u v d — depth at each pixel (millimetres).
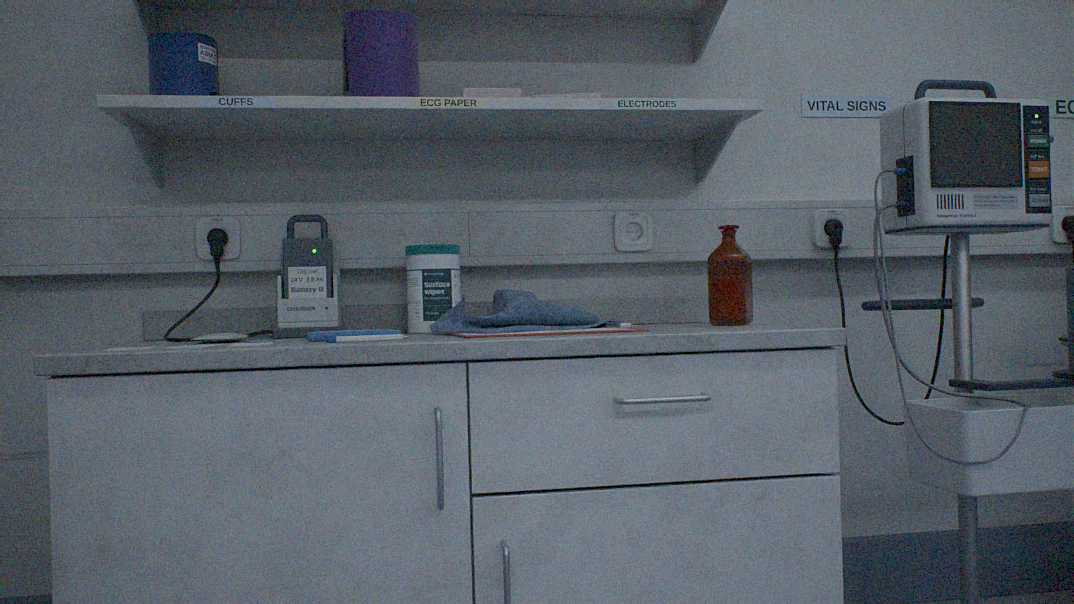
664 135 1922
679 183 1979
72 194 1791
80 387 1266
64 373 1252
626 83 1963
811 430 1429
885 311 1571
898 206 1579
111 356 1261
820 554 1430
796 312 2019
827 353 1434
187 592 1286
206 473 1291
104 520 1270
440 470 1300
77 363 1254
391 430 1330
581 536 1372
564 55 1942
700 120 1771
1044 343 2111
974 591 1628
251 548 1300
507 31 1924
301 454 1311
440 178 1901
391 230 1824
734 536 1409
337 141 1869
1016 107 1568
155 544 1280
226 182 1836
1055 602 2112
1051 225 2039
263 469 1303
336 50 1870
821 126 2030
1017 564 2071
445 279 1704
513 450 1357
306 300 1683
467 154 1910
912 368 2060
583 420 1374
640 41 1968
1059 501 2115
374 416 1327
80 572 1265
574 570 1371
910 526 2058
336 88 1870
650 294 1968
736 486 1410
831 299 2032
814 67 2028
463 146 1909
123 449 1274
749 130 2004
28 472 1777
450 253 1711
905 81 2061
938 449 1492
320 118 1653
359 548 1322
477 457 1349
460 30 1909
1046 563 2083
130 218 1749
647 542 1388
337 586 1317
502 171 1921
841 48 2038
